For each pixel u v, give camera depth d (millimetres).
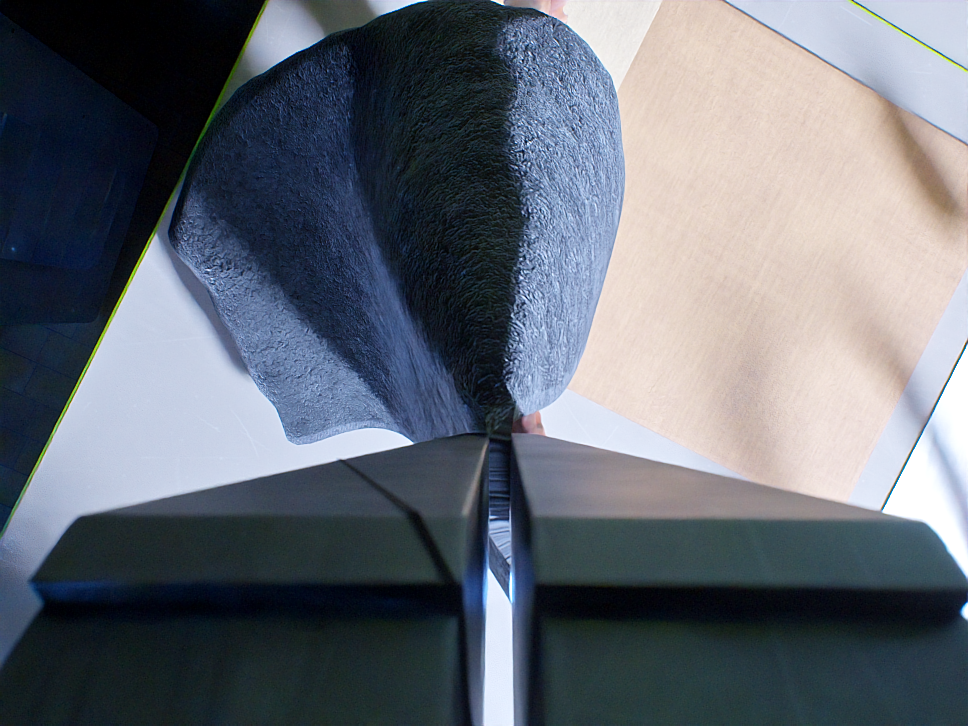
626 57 334
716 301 347
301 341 302
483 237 150
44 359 1029
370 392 317
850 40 350
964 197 359
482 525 80
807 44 348
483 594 74
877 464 367
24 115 721
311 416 309
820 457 359
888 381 361
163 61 1021
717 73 340
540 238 157
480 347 130
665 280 344
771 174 346
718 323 348
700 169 342
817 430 358
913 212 356
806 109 346
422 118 189
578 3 330
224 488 54
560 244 166
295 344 301
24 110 718
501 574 193
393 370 299
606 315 341
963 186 358
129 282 319
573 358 184
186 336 323
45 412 1034
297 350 302
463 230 153
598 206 202
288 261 292
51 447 319
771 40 342
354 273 289
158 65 1021
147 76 1020
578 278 176
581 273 179
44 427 1036
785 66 344
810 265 352
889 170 353
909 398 367
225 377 326
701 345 348
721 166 343
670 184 341
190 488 327
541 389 143
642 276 342
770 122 345
